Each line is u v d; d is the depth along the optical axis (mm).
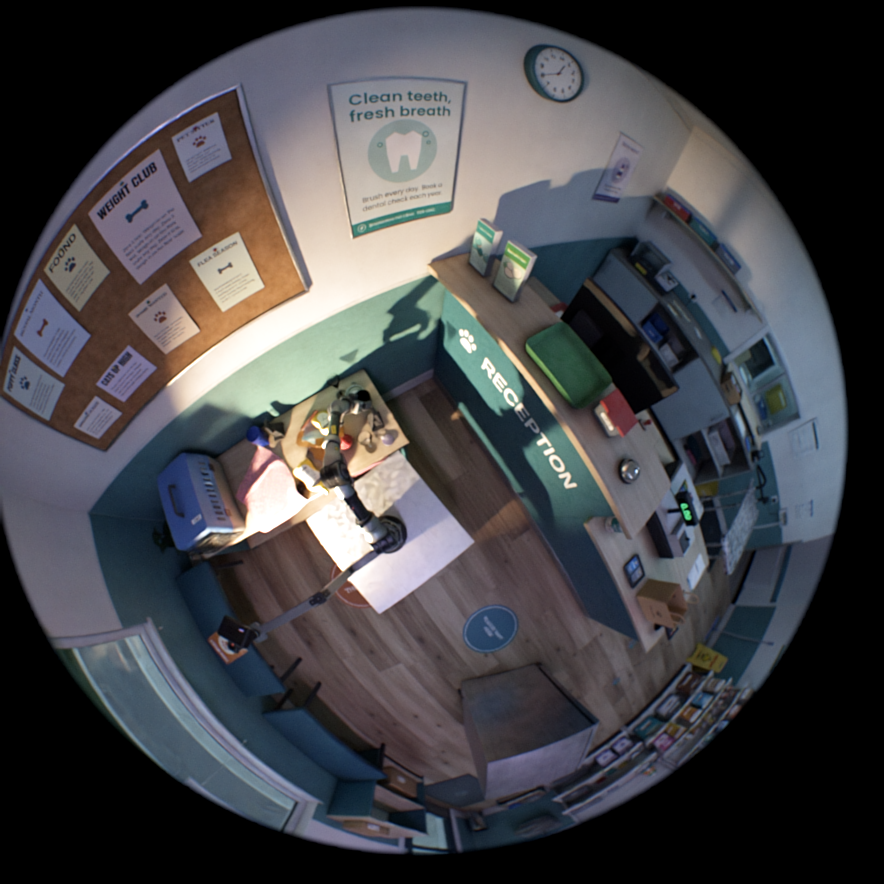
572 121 355
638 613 773
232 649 405
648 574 835
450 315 1200
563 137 445
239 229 415
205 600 1010
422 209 656
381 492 1144
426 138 406
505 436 1373
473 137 436
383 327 1149
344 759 671
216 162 217
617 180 695
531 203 792
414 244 797
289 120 222
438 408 1878
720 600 1228
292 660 1274
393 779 675
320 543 1574
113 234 152
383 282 900
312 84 145
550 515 1315
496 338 808
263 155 279
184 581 1027
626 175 652
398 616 1441
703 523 1534
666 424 1744
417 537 1088
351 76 155
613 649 1279
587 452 687
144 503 974
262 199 382
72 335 200
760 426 906
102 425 465
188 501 816
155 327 446
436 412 1869
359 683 1251
